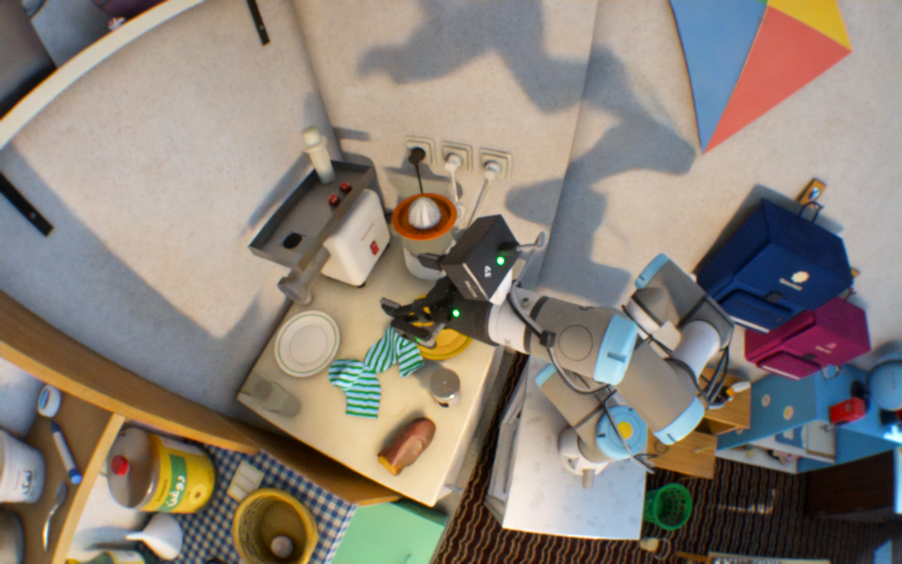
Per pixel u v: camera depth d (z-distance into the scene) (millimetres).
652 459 1106
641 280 477
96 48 178
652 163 632
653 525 1134
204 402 701
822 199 444
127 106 361
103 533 411
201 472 548
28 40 121
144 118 398
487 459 1404
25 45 119
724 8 309
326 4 557
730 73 387
